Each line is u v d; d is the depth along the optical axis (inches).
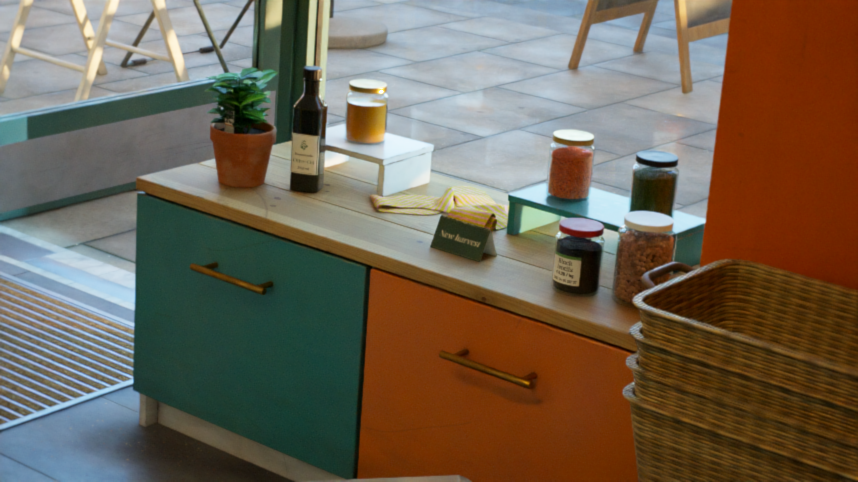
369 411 114.93
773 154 96.27
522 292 106.77
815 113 94.25
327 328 115.74
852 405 82.49
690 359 87.66
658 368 89.13
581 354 103.62
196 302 122.92
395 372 112.86
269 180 125.62
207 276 121.72
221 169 123.36
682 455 89.45
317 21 136.10
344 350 115.20
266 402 120.64
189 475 123.14
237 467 124.90
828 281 95.77
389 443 114.41
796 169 95.60
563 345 104.29
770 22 94.79
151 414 130.35
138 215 124.79
